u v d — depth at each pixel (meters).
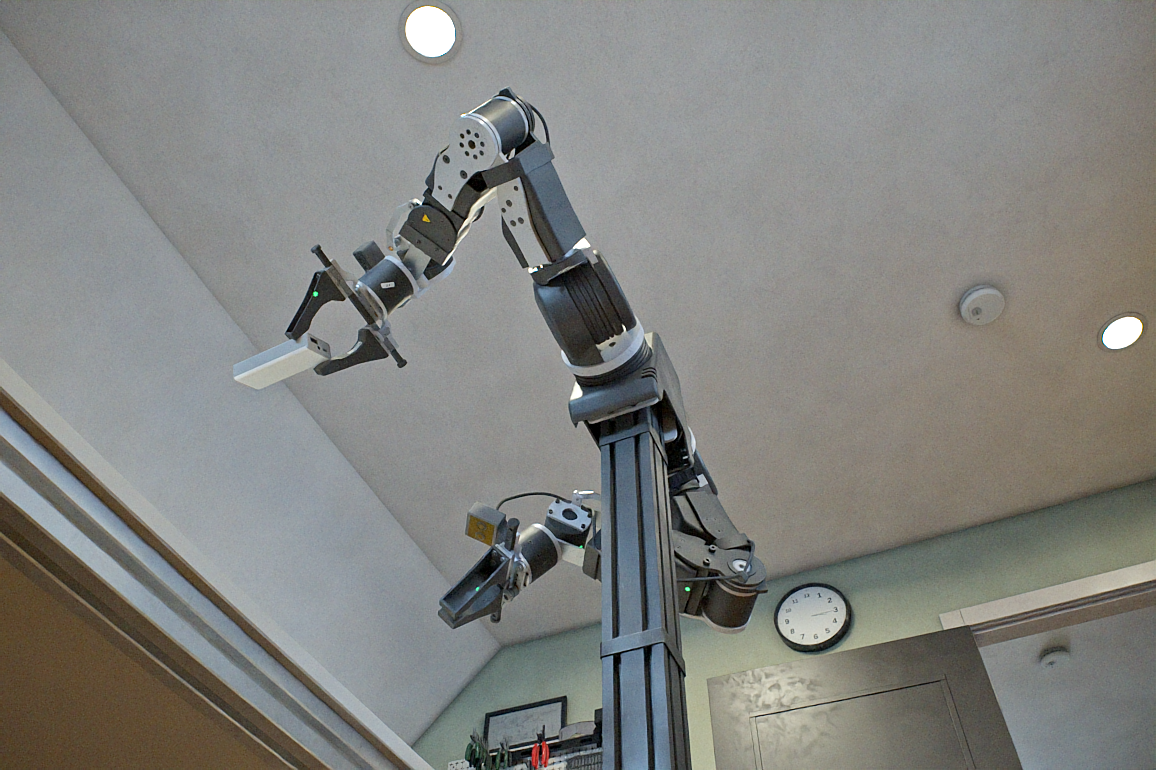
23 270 2.180
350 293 1.033
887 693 2.754
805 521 3.135
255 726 0.701
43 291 2.221
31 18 2.005
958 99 2.138
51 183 2.172
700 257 2.434
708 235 2.390
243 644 0.675
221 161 2.245
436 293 2.511
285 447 2.780
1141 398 2.764
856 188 2.297
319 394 2.753
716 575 1.005
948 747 2.563
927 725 2.634
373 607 3.159
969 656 2.747
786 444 2.892
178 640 0.613
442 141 2.214
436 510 3.097
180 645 0.614
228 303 2.530
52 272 2.224
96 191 2.245
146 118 2.168
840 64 2.086
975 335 2.605
